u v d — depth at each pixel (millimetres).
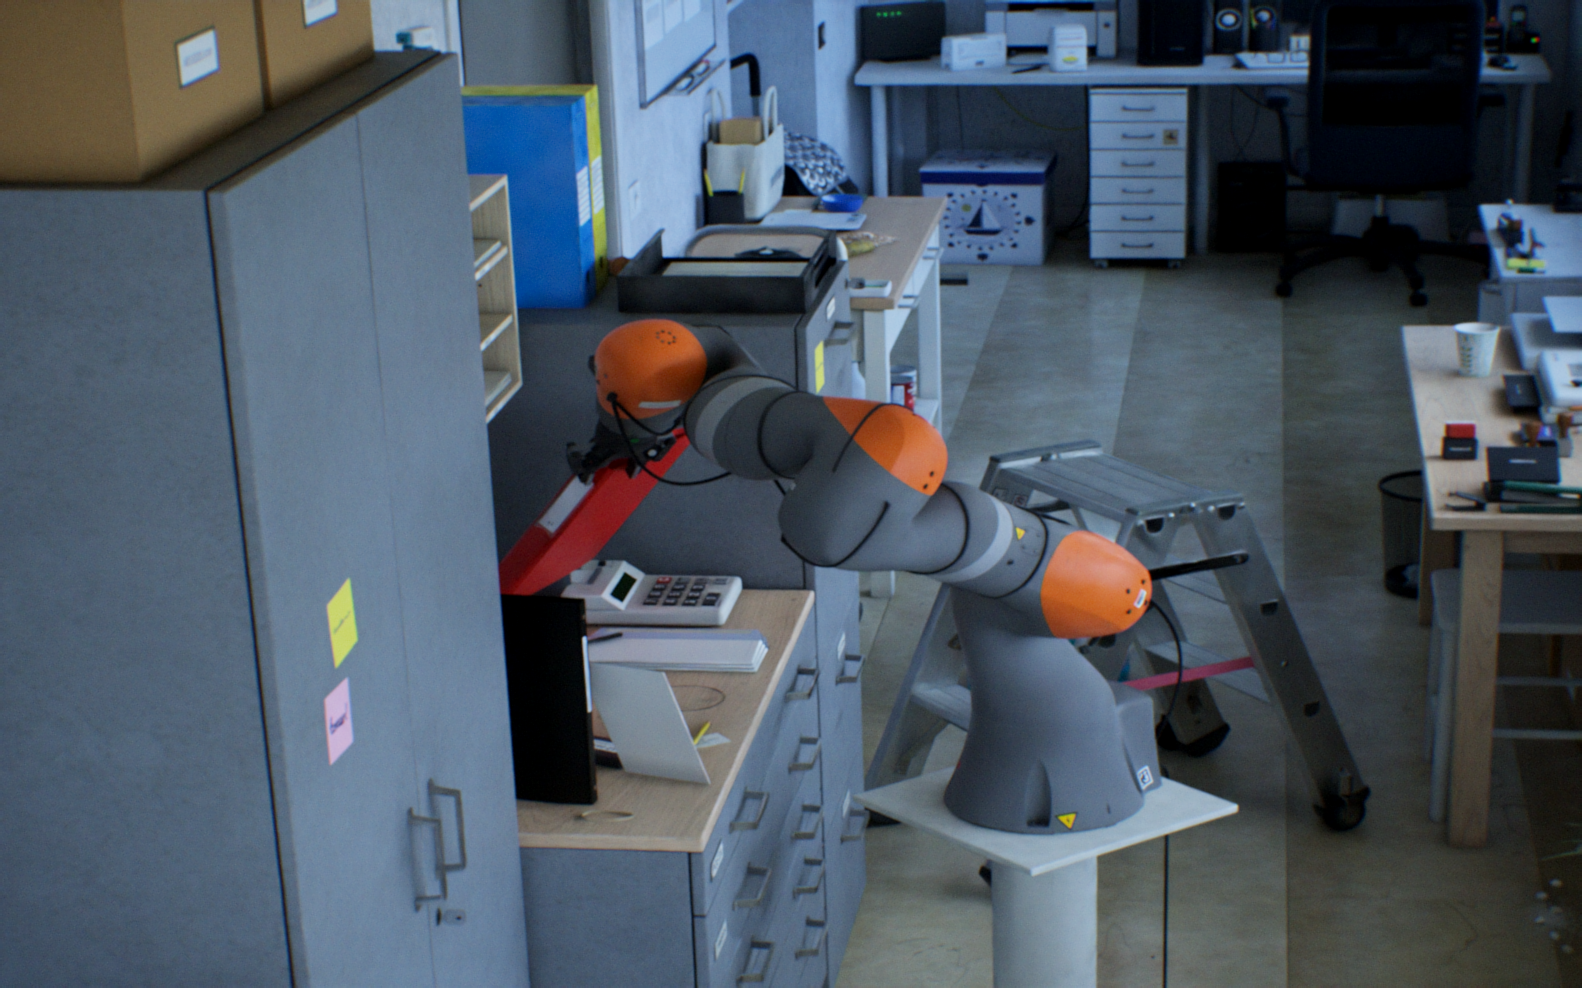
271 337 2738
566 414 4566
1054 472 5504
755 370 3803
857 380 7534
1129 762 4087
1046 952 4124
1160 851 5546
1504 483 5239
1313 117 9414
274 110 2995
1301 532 7342
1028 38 10146
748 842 4052
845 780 5016
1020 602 3853
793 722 4427
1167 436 8175
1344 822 5597
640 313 4573
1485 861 5470
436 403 3294
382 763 3122
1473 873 5421
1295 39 10144
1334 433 8165
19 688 2816
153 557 2748
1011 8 10194
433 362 3278
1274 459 7943
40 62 2615
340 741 2973
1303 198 10671
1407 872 5432
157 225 2627
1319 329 9270
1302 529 7365
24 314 2673
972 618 3981
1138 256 10069
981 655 3996
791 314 4544
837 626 4874
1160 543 5256
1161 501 5262
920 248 7154
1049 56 9912
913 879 5453
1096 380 8752
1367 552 7183
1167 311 9538
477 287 4474
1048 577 3832
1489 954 5106
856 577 5093
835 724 4878
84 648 2792
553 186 4547
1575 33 10059
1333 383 8660
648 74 6721
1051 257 10319
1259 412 8384
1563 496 5249
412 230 3185
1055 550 3835
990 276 10065
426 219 3237
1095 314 9522
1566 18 10327
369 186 3028
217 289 2648
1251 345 9101
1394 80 9329
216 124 2827
